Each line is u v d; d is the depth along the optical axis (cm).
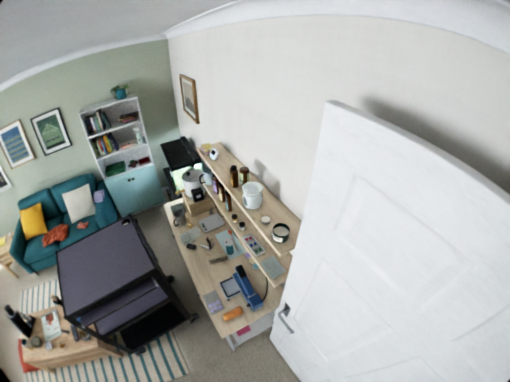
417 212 30.9
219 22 93.5
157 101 245.1
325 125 44.0
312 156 72.8
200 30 119.7
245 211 95.2
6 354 73.9
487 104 23.4
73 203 200.5
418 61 32.5
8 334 97.1
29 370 76.5
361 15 37.7
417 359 34.8
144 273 105.9
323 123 44.3
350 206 45.8
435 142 35.8
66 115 185.0
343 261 52.2
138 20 81.8
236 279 130.9
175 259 229.4
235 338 150.3
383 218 38.0
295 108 71.9
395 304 39.2
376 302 44.6
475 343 20.7
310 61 58.1
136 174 250.4
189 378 131.4
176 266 222.1
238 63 93.9
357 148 38.7
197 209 179.7
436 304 29.5
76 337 106.0
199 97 161.7
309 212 59.3
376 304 44.7
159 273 111.8
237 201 100.4
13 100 130.4
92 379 108.0
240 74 95.8
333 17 44.7
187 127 233.0
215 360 146.9
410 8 27.3
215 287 129.9
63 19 35.7
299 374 127.4
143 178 259.1
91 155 228.7
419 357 34.2
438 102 32.4
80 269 100.5
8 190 166.6
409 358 36.6
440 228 27.5
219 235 165.0
